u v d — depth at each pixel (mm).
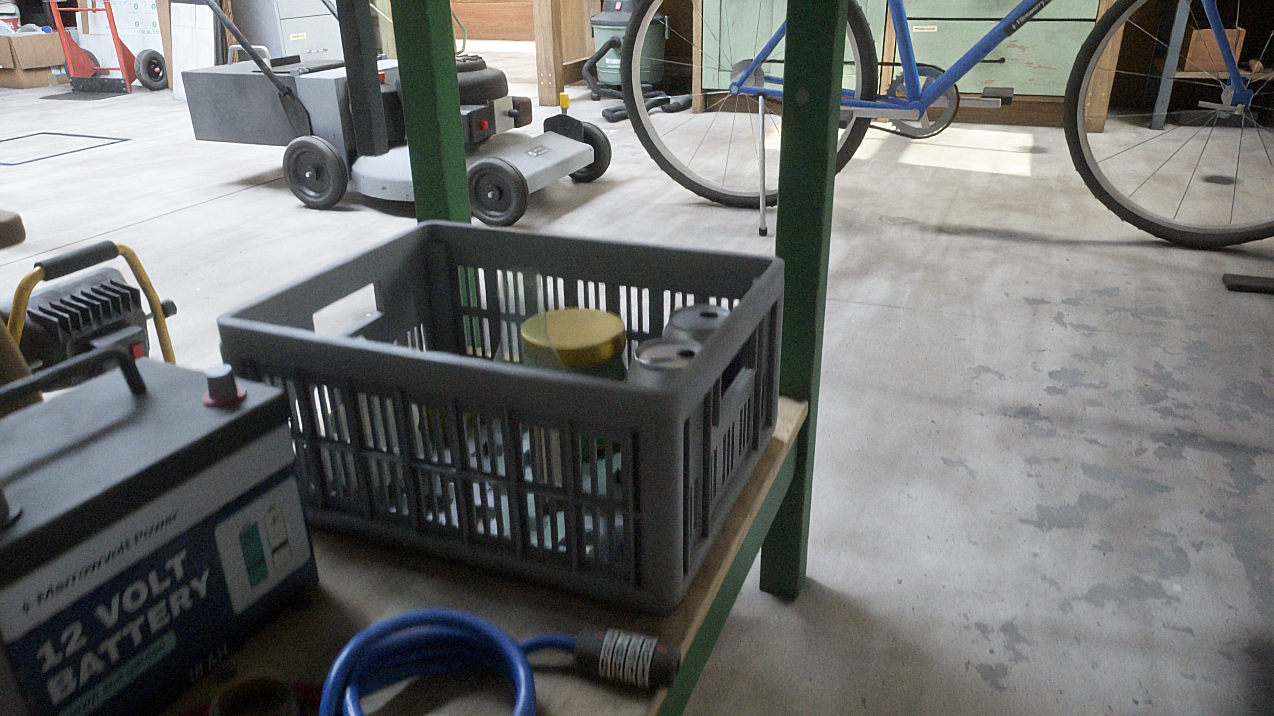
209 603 560
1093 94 3248
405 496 731
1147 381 1467
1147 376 1484
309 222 2414
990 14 3274
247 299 1890
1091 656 913
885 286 1890
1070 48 3220
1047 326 1680
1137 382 1465
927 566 1047
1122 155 2952
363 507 674
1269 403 1392
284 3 4328
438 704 545
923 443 1301
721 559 668
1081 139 2065
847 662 911
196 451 530
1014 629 950
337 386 643
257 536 587
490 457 613
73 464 506
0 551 437
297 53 4449
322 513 693
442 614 549
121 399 578
